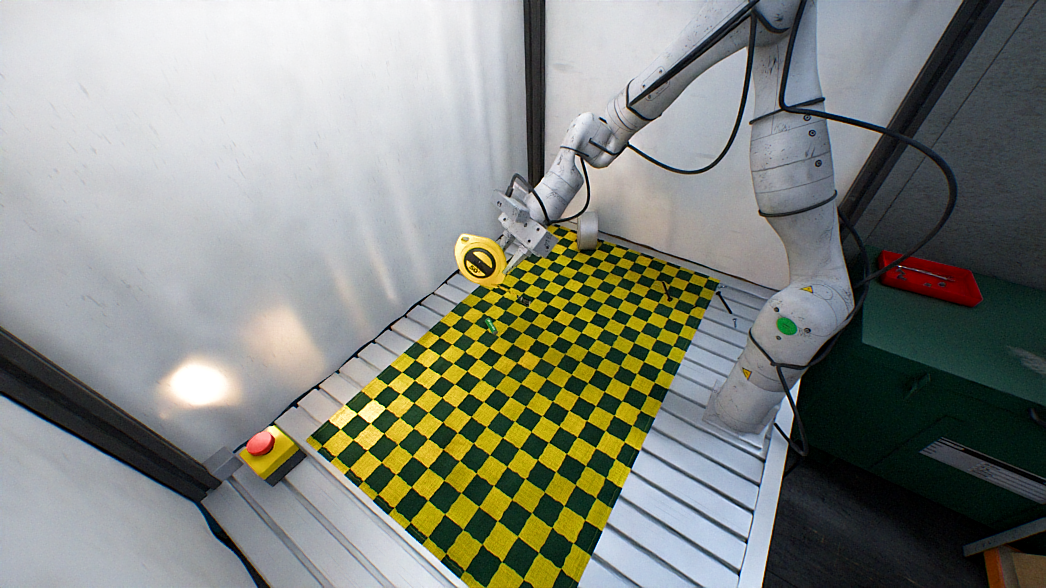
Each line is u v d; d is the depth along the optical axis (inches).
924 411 43.65
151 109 18.49
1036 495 42.38
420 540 24.47
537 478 27.15
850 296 21.50
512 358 34.83
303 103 24.12
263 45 21.21
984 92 43.45
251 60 21.07
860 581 47.01
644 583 22.74
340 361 34.28
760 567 23.32
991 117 44.26
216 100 20.42
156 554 16.47
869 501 53.53
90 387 20.47
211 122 20.54
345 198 29.03
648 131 38.79
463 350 35.58
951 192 17.22
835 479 55.72
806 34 18.74
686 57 17.16
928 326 43.90
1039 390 37.70
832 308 20.84
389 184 31.83
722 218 39.77
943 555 48.83
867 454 51.34
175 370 23.59
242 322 26.05
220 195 22.09
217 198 22.03
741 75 31.88
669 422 30.14
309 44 23.10
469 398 31.90
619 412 30.78
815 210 19.79
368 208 30.86
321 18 23.11
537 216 28.59
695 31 19.46
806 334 21.18
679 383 32.72
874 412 47.12
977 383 38.56
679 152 38.27
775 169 19.69
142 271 20.43
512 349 35.59
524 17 37.24
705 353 34.99
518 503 25.98
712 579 22.83
